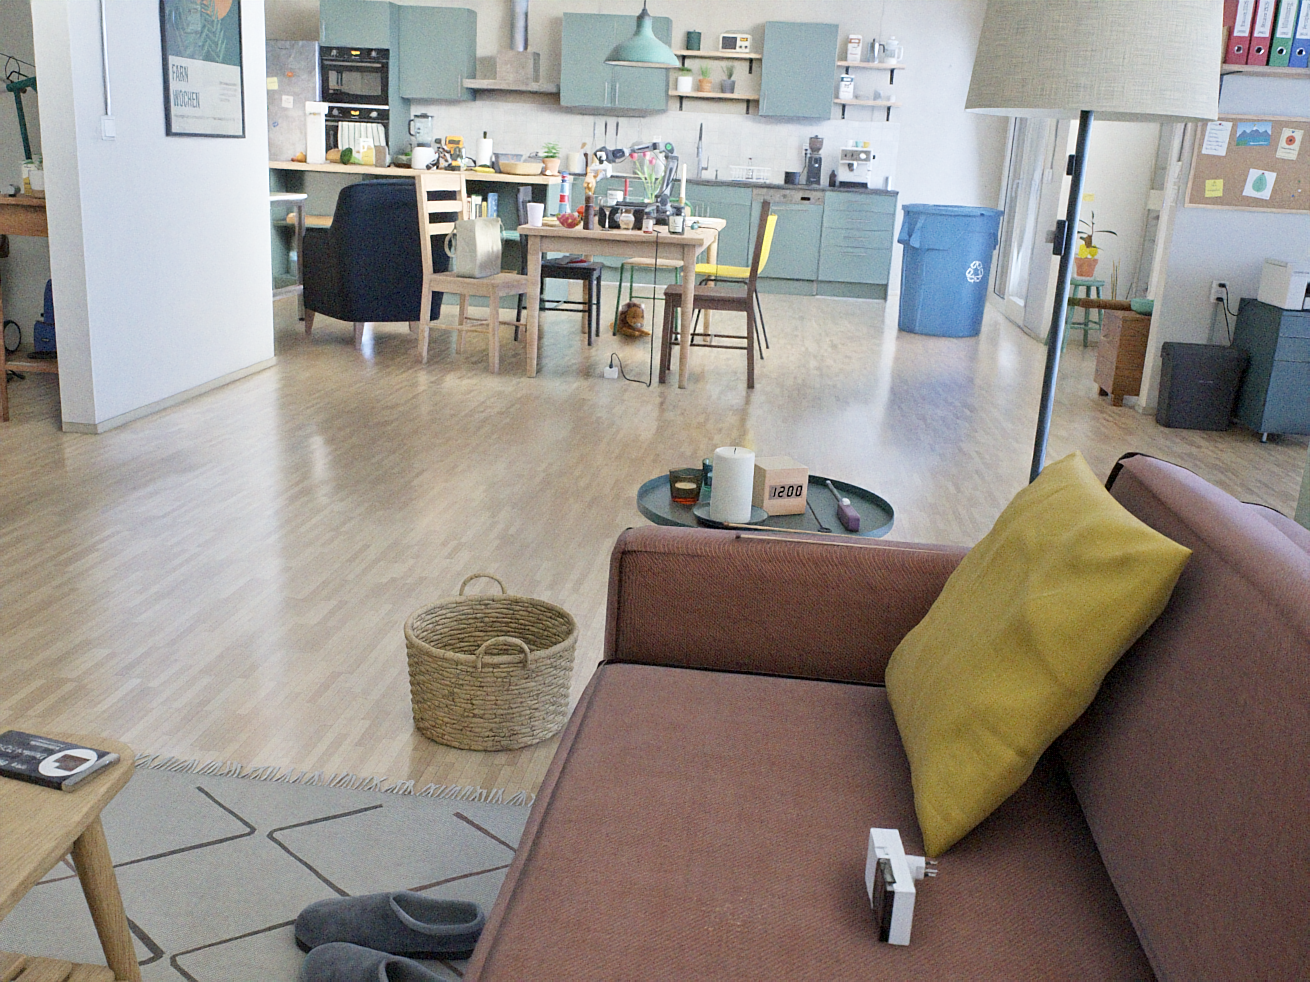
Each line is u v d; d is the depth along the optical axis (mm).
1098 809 1274
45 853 1236
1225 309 5930
